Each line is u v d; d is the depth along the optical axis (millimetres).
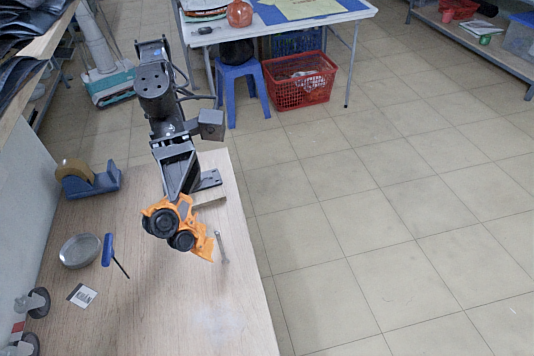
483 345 1350
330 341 1409
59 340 749
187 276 841
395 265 1635
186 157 559
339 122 2500
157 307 788
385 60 3134
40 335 761
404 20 3771
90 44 2672
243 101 2814
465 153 2156
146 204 1029
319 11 2114
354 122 2486
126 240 936
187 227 550
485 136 2258
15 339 665
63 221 1005
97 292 827
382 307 1493
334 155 2243
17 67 391
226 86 2324
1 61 361
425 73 2909
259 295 790
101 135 2629
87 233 940
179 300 796
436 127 2369
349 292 1556
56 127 2764
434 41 3336
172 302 794
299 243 1772
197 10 2160
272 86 2555
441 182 1996
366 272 1622
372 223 1825
